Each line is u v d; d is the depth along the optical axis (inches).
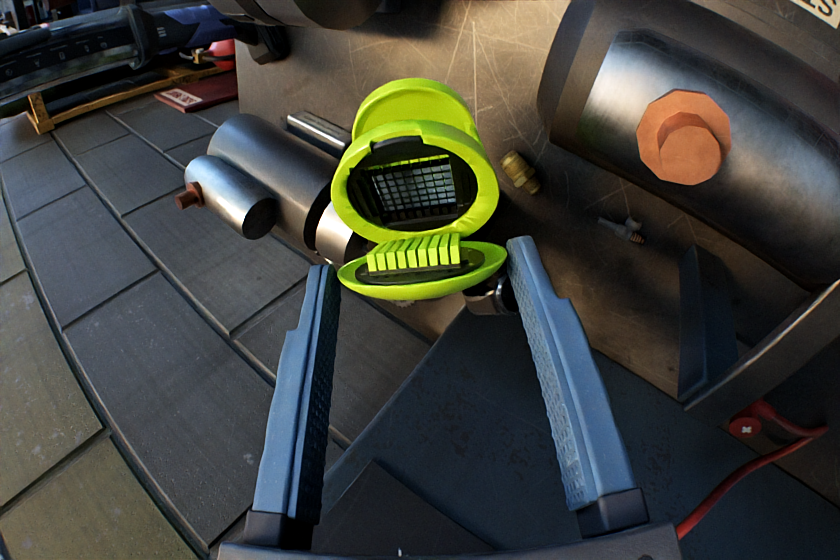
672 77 3.47
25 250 21.86
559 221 12.22
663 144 3.17
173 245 24.10
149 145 34.81
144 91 44.25
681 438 10.52
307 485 4.33
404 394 11.50
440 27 11.29
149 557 10.80
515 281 6.32
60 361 16.28
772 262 4.98
